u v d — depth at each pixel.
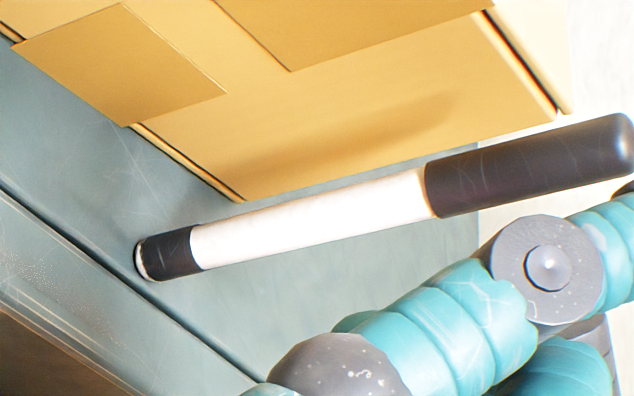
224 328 0.388
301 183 0.388
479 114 0.344
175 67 0.327
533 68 0.322
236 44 0.316
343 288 0.465
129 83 0.336
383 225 0.311
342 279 0.465
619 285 0.178
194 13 0.304
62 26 0.312
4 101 0.317
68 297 0.325
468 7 0.296
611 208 0.181
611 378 0.192
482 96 0.335
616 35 0.632
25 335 0.322
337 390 0.165
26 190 0.318
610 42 0.632
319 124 0.353
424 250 0.538
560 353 0.187
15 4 0.304
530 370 0.185
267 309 0.413
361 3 0.297
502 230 0.175
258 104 0.344
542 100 0.336
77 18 0.309
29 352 0.331
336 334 0.172
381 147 0.364
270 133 0.359
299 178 0.385
